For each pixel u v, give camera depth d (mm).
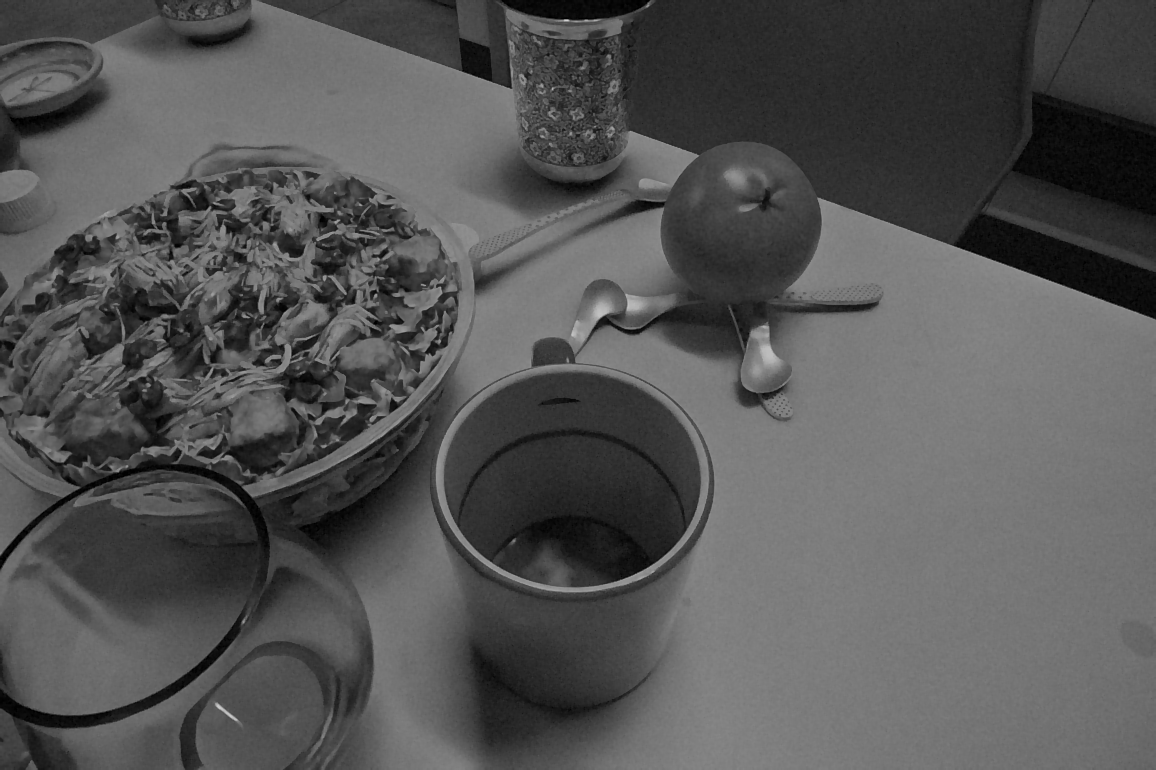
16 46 523
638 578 189
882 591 290
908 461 330
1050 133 1315
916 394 355
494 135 495
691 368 364
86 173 462
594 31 372
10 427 252
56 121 500
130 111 509
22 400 258
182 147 482
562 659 219
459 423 221
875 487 321
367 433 249
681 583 214
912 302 397
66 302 269
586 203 418
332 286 274
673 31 779
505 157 479
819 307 393
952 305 396
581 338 372
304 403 250
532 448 260
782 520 310
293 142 487
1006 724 259
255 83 536
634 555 291
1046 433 341
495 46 1904
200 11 547
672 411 225
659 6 767
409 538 302
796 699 264
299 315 264
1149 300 1433
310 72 547
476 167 471
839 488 321
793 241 331
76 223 430
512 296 395
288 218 294
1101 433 342
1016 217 1477
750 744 254
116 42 574
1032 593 291
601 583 283
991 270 415
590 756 251
